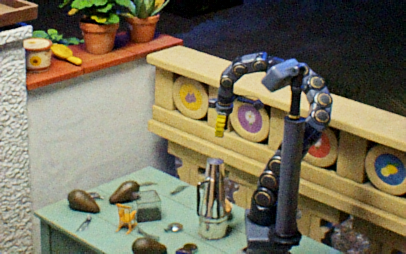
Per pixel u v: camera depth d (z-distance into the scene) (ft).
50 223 9.295
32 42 9.674
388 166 8.389
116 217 9.379
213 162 8.750
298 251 8.741
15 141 9.341
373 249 8.728
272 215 8.060
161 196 9.845
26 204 9.645
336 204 8.764
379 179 8.485
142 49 10.372
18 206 9.573
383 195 8.426
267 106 9.395
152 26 10.572
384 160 8.409
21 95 9.256
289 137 7.549
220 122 8.472
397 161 8.304
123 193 9.626
